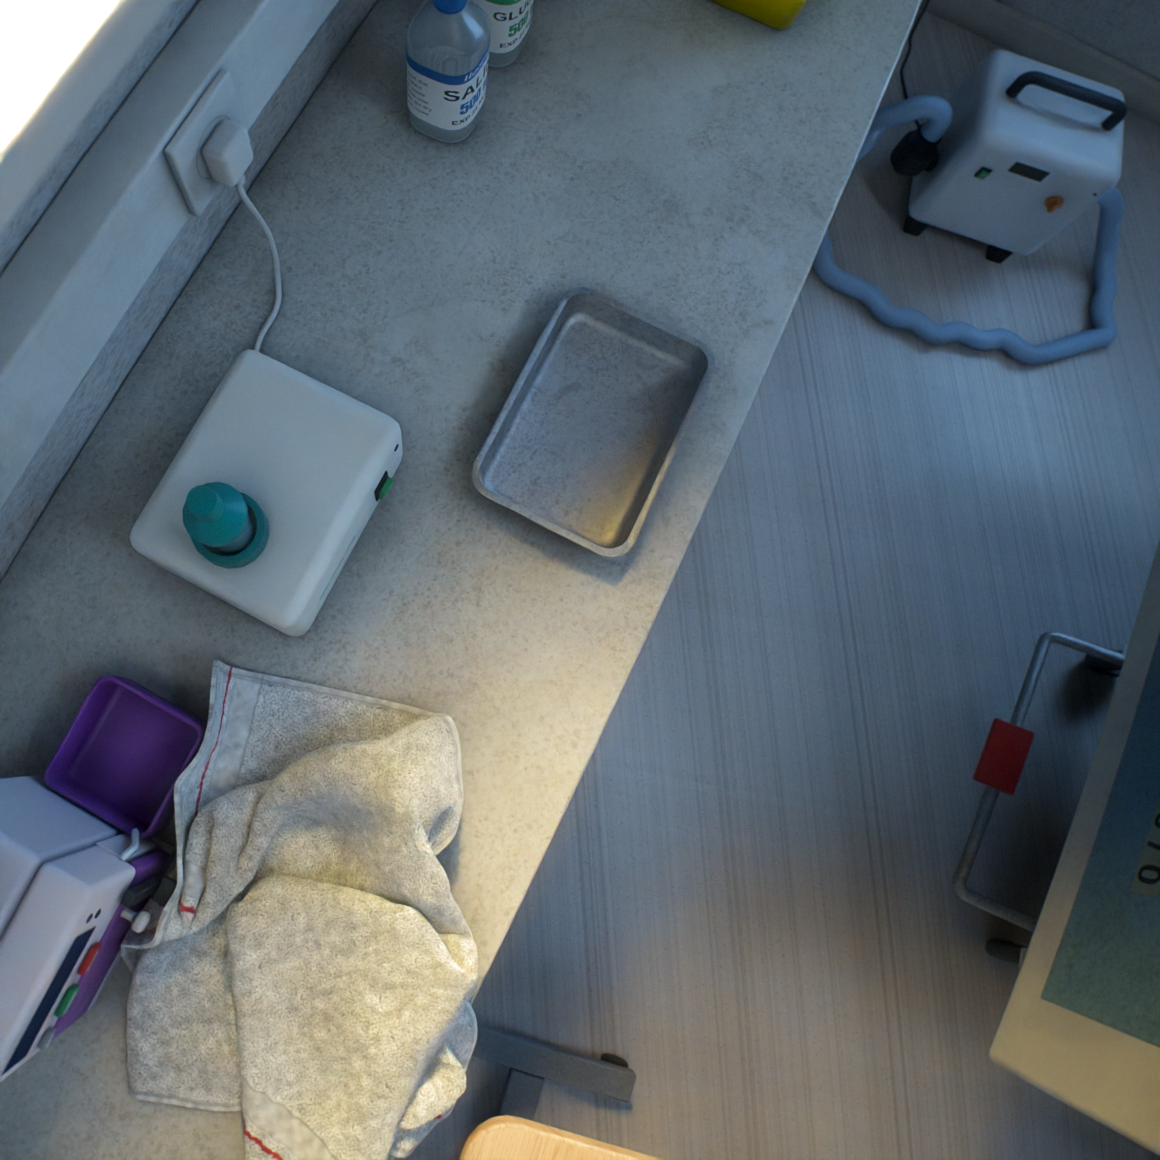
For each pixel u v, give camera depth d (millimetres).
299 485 705
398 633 769
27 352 581
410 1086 652
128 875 603
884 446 1757
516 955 1536
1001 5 1906
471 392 820
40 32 231
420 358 827
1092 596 1690
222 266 847
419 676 761
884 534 1715
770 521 1719
